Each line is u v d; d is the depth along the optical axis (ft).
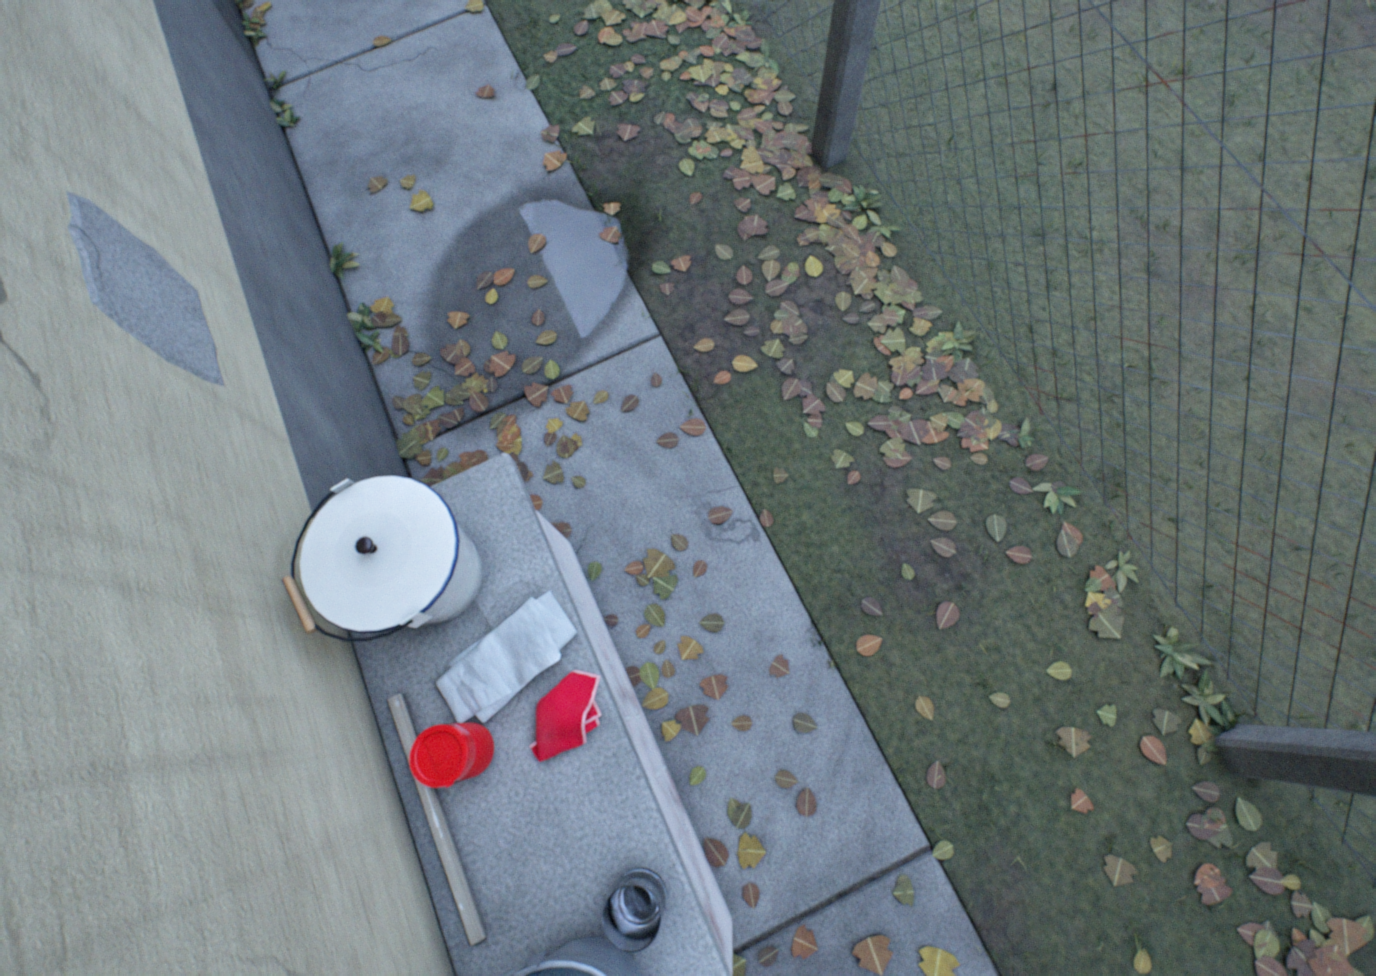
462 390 6.036
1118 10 6.916
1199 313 5.875
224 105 5.633
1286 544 5.260
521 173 6.724
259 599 2.994
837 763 4.977
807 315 6.081
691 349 6.045
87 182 3.184
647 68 7.019
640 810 3.263
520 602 3.591
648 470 5.731
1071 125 6.530
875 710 5.070
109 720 2.012
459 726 3.112
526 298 6.295
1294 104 6.459
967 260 6.156
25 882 1.604
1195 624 5.124
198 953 1.946
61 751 1.830
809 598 5.341
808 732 5.051
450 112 7.007
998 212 6.288
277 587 3.171
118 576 2.292
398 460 5.785
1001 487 5.519
